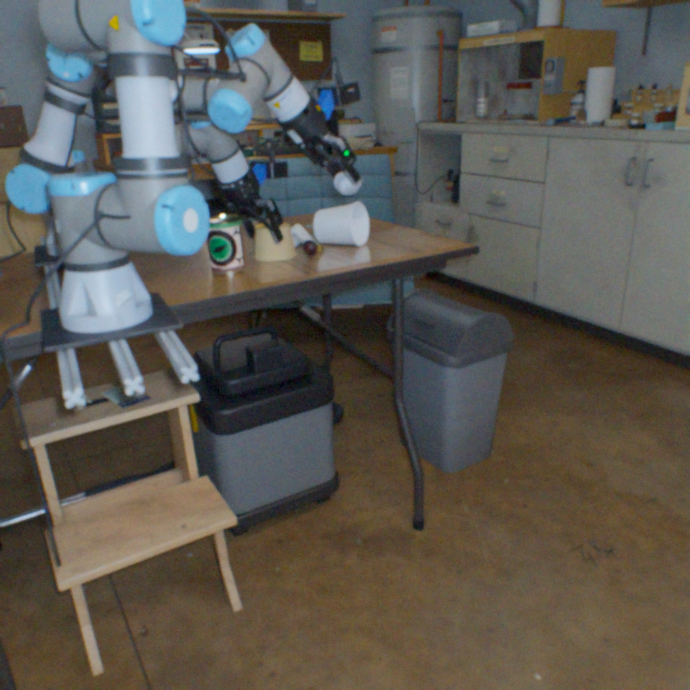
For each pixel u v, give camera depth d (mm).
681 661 1226
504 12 3509
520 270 3010
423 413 1852
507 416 2159
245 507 1561
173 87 915
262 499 1581
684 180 2230
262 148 3128
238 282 1167
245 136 3318
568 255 2744
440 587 1428
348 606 1384
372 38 3672
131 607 1402
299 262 1286
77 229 826
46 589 1462
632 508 1671
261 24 3510
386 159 2927
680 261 2310
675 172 2251
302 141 1038
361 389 2391
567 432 2047
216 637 1316
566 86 2876
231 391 1489
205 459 1600
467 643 1282
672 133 2227
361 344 2817
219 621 1356
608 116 2702
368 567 1495
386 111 3695
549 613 1348
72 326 868
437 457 1857
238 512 1557
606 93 2656
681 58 2739
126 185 769
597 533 1582
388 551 1545
